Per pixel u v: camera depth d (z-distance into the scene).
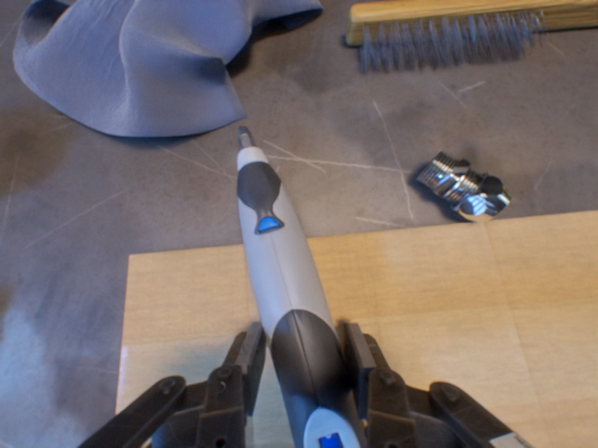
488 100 0.181
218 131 0.183
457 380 0.132
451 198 0.149
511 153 0.170
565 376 0.131
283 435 0.129
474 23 0.173
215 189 0.171
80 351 0.147
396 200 0.164
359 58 0.196
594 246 0.147
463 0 0.172
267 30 0.207
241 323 0.144
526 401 0.128
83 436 0.136
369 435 0.062
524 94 0.181
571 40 0.192
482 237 0.151
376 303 0.144
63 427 0.137
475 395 0.130
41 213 0.171
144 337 0.144
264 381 0.135
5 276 0.161
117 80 0.187
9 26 0.220
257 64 0.198
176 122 0.171
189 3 0.170
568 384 0.130
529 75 0.185
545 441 0.124
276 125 0.183
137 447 0.068
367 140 0.176
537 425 0.125
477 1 0.172
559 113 0.176
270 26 0.208
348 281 0.147
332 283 0.147
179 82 0.174
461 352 0.135
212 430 0.063
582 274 0.143
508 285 0.143
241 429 0.064
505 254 0.148
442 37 0.181
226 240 0.161
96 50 0.179
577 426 0.125
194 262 0.154
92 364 0.145
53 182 0.177
